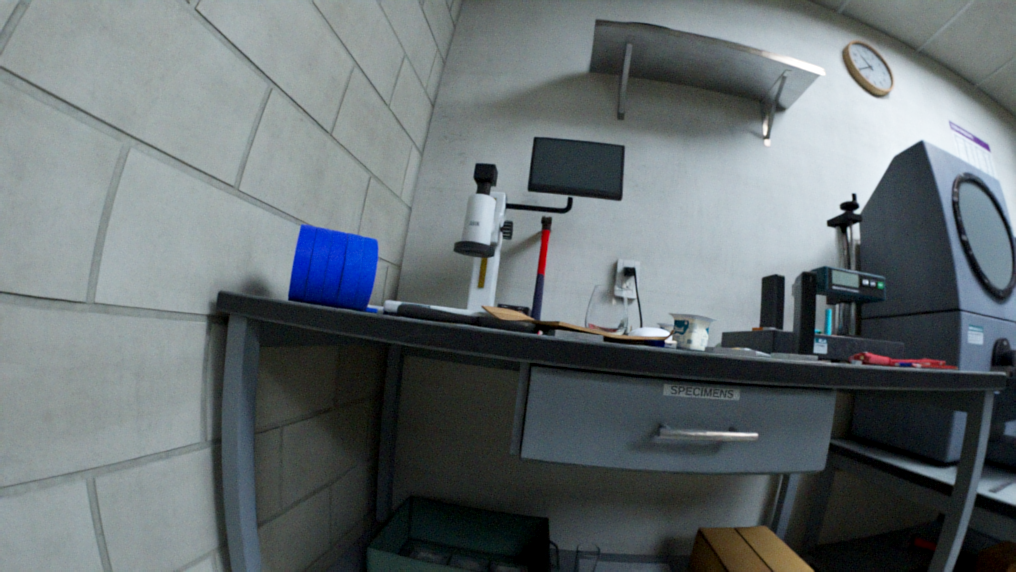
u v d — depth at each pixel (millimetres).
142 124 286
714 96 1166
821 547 904
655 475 1050
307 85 584
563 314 1125
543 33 1243
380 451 1042
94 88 206
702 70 1073
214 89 383
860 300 710
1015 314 550
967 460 360
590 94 1199
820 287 700
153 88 285
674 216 1132
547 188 938
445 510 955
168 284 372
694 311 1096
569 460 410
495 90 1227
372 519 1061
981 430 347
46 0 103
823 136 1120
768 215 1107
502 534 941
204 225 424
